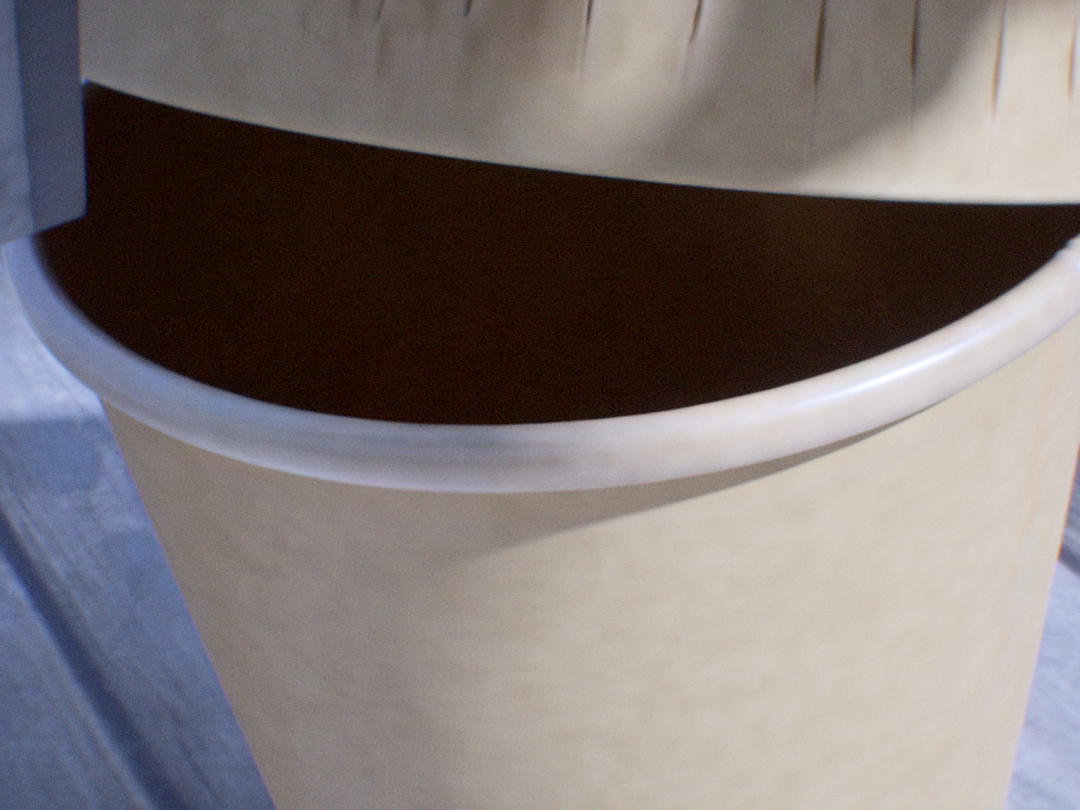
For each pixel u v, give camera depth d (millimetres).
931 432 99
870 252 150
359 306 154
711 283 159
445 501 96
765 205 154
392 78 90
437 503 97
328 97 91
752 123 88
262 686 118
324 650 109
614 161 89
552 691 105
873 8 88
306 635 109
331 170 148
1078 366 110
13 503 218
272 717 120
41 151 52
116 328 128
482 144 89
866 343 155
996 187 92
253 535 105
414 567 100
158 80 97
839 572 102
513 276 159
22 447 226
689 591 100
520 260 159
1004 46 91
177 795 179
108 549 209
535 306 161
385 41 90
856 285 153
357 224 151
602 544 97
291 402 151
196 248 140
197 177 139
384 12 89
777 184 89
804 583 102
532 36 88
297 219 148
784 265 156
